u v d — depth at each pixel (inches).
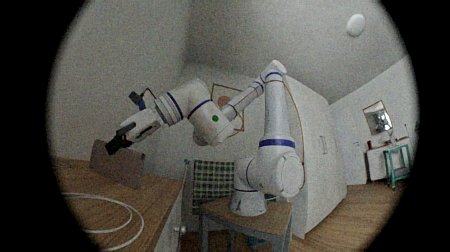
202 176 26.80
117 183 5.50
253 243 20.35
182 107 10.85
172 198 6.93
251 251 19.65
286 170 10.86
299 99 48.96
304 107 47.96
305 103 50.17
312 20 32.18
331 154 43.58
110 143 6.16
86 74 5.29
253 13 35.83
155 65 24.47
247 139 54.62
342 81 63.90
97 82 7.50
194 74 59.52
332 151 45.14
